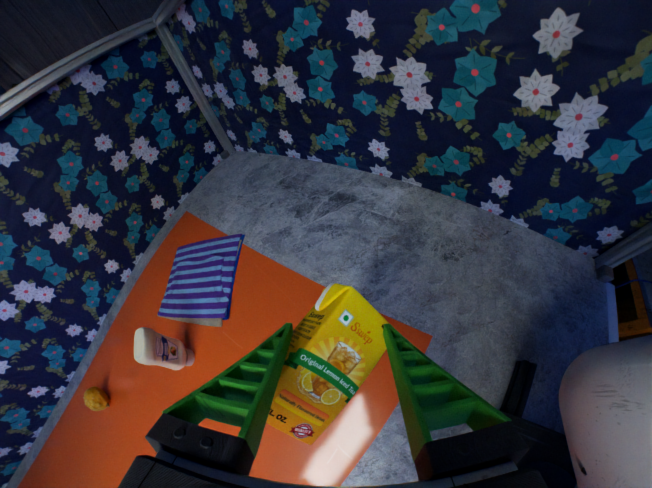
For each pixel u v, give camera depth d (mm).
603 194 212
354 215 513
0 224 231
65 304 402
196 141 686
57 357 384
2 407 244
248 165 734
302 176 627
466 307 351
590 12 92
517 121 246
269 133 641
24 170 250
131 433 312
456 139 356
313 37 307
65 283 397
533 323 292
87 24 368
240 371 97
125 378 398
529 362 244
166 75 465
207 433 52
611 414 64
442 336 338
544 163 263
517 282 342
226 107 614
